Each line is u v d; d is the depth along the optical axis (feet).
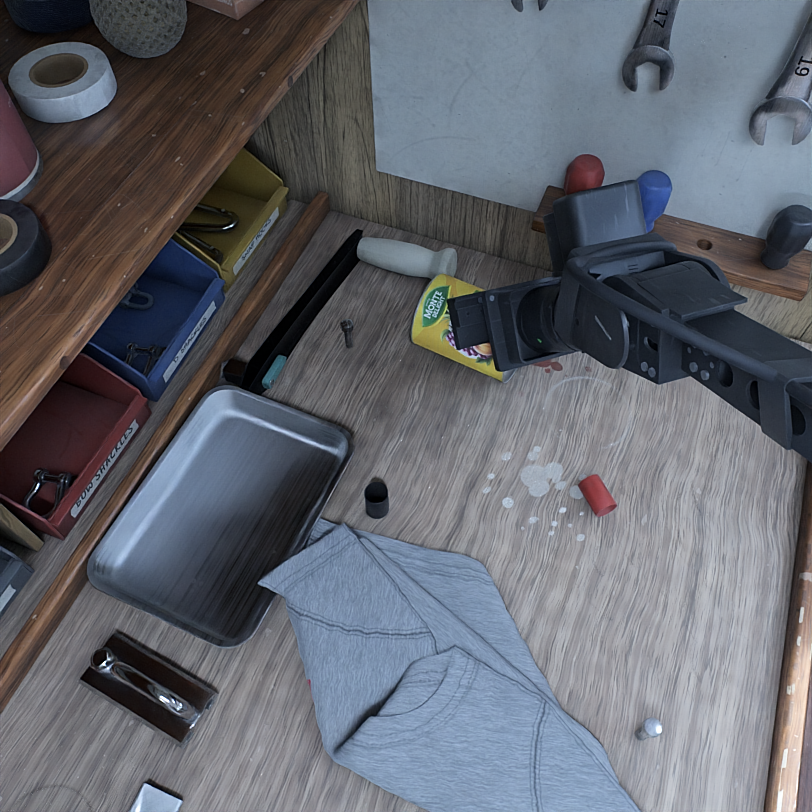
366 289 2.619
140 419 2.294
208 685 1.896
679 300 1.392
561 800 1.697
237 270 2.633
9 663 1.843
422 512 2.150
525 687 1.788
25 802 1.757
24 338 1.341
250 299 2.480
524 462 2.235
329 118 2.496
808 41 1.641
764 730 1.821
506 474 2.214
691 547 2.081
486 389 2.381
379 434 2.295
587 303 1.585
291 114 2.546
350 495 2.183
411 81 2.219
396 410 2.342
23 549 2.105
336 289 2.609
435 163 2.436
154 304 2.577
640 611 1.985
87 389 2.374
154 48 1.829
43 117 1.724
